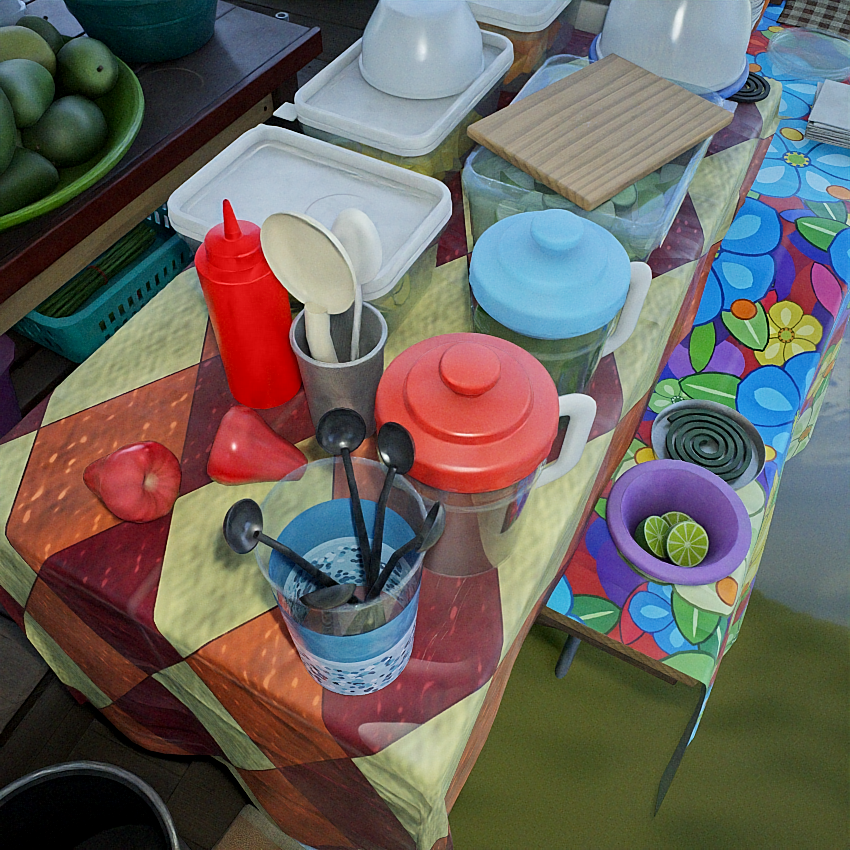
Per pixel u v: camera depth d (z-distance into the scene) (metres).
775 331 0.848
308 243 0.486
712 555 0.687
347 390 0.566
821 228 0.874
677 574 0.651
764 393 0.830
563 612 0.691
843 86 1.006
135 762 1.096
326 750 0.532
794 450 1.170
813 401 1.092
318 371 0.551
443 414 0.447
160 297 0.724
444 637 0.529
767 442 0.805
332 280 0.504
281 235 0.490
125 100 0.902
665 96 0.734
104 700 0.789
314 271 0.506
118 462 0.543
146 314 0.711
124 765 1.093
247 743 0.619
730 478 0.766
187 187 0.663
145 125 0.945
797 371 0.831
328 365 0.541
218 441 0.558
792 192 0.911
